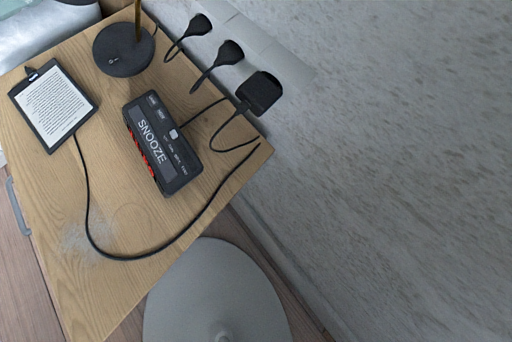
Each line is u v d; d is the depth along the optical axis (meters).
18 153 0.466
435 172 0.289
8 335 0.677
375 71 0.292
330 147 0.400
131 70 0.552
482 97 0.227
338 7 0.293
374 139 0.332
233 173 0.451
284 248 0.704
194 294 0.707
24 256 0.773
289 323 0.697
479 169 0.254
